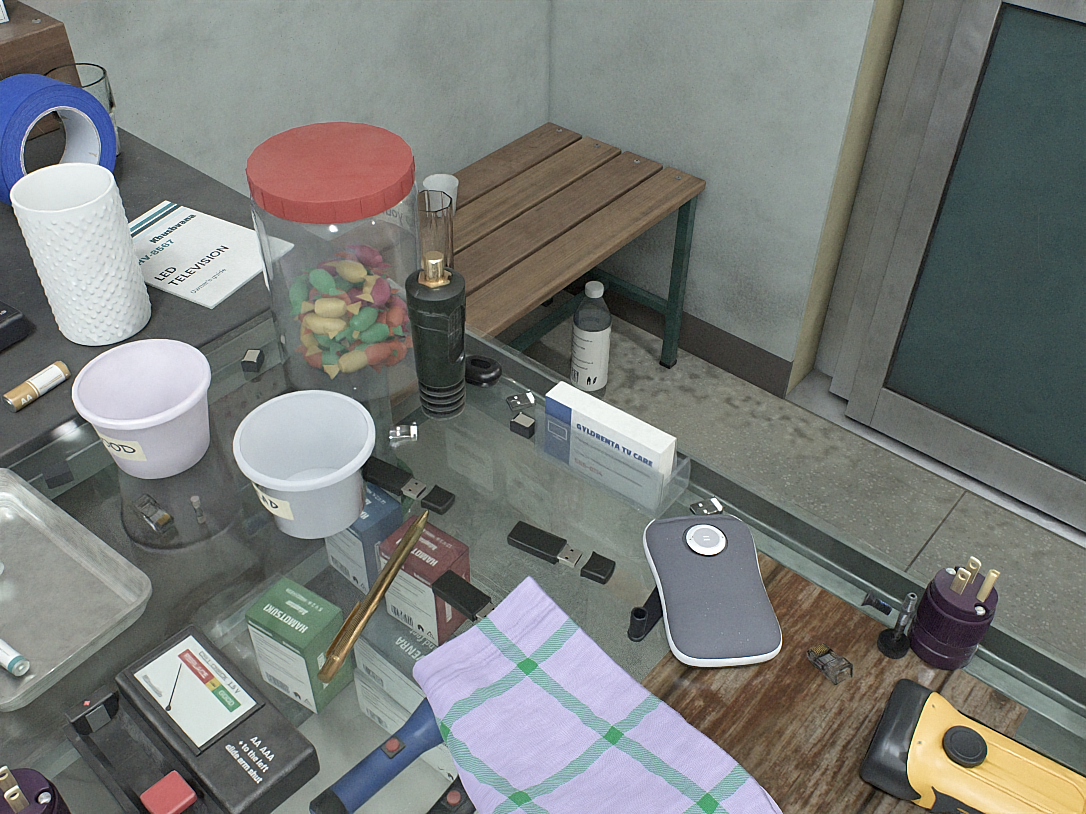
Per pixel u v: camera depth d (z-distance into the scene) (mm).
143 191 964
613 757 524
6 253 885
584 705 553
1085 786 498
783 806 521
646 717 542
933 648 576
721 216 2015
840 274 2046
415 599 878
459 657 572
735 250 2036
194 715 527
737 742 547
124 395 707
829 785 529
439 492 672
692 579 596
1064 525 1899
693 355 2261
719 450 2039
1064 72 1513
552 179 1946
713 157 1956
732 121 1887
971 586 568
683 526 626
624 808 493
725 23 1794
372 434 632
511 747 529
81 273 744
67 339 798
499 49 1970
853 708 563
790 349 2072
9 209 937
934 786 500
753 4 1741
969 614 555
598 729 540
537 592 590
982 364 1849
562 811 492
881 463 2018
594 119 2103
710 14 1804
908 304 1880
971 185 1693
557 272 1718
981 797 493
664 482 662
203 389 663
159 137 1489
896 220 1854
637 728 537
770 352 2111
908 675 579
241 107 1575
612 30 1960
